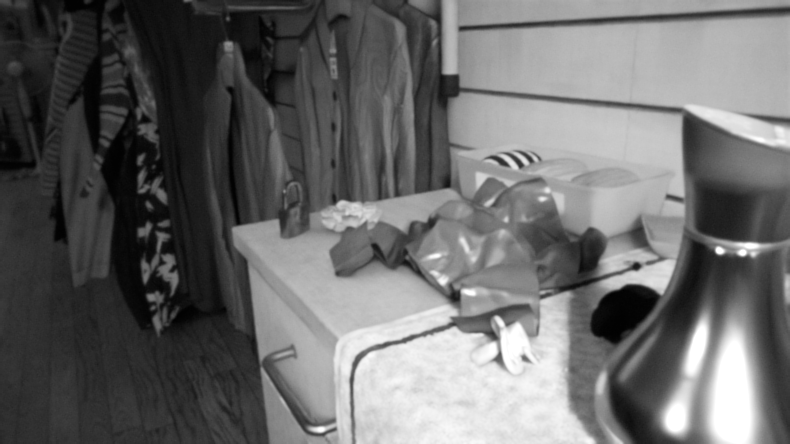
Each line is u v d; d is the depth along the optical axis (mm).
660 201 621
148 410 1617
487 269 448
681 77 624
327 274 527
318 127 1193
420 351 384
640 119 678
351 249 531
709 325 235
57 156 1847
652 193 606
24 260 2803
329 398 500
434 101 909
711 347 233
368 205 650
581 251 467
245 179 952
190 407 1625
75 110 1633
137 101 1378
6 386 1753
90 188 1402
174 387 1722
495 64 887
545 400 329
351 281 510
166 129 1309
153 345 1968
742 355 229
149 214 1463
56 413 1616
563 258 464
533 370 358
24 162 5025
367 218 624
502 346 344
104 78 1358
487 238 486
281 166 807
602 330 346
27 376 1804
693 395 233
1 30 4626
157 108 1287
